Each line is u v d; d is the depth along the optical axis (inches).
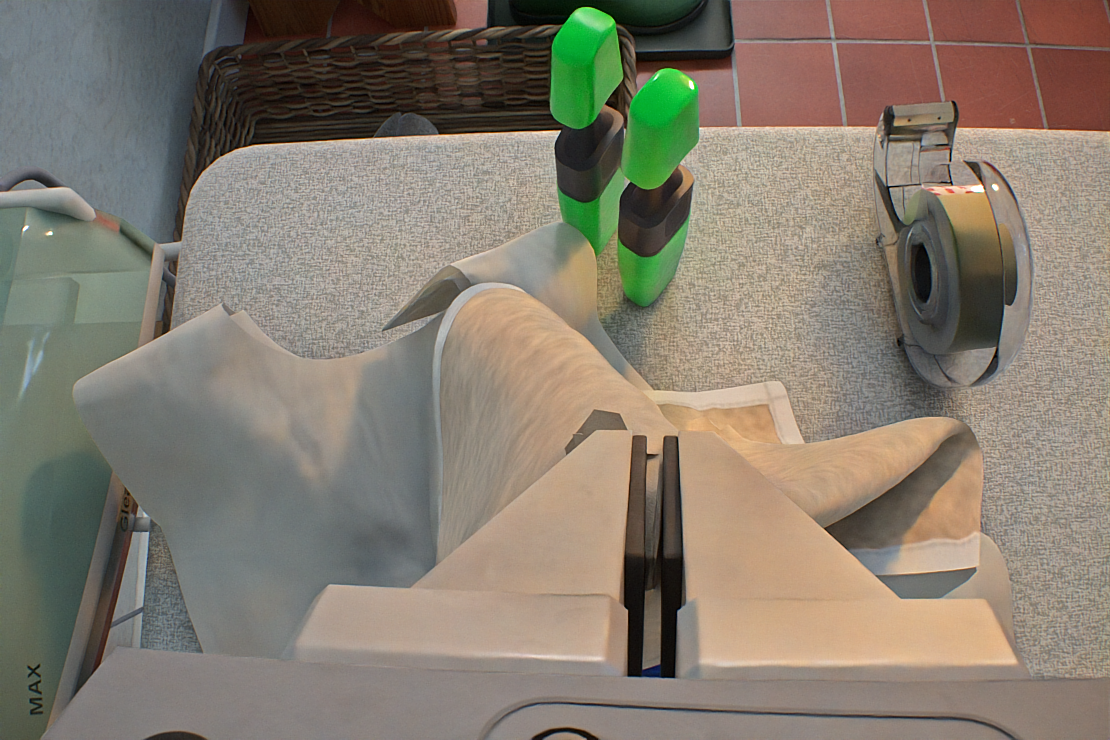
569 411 6.12
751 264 14.21
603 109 11.82
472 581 3.66
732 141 14.78
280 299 14.57
